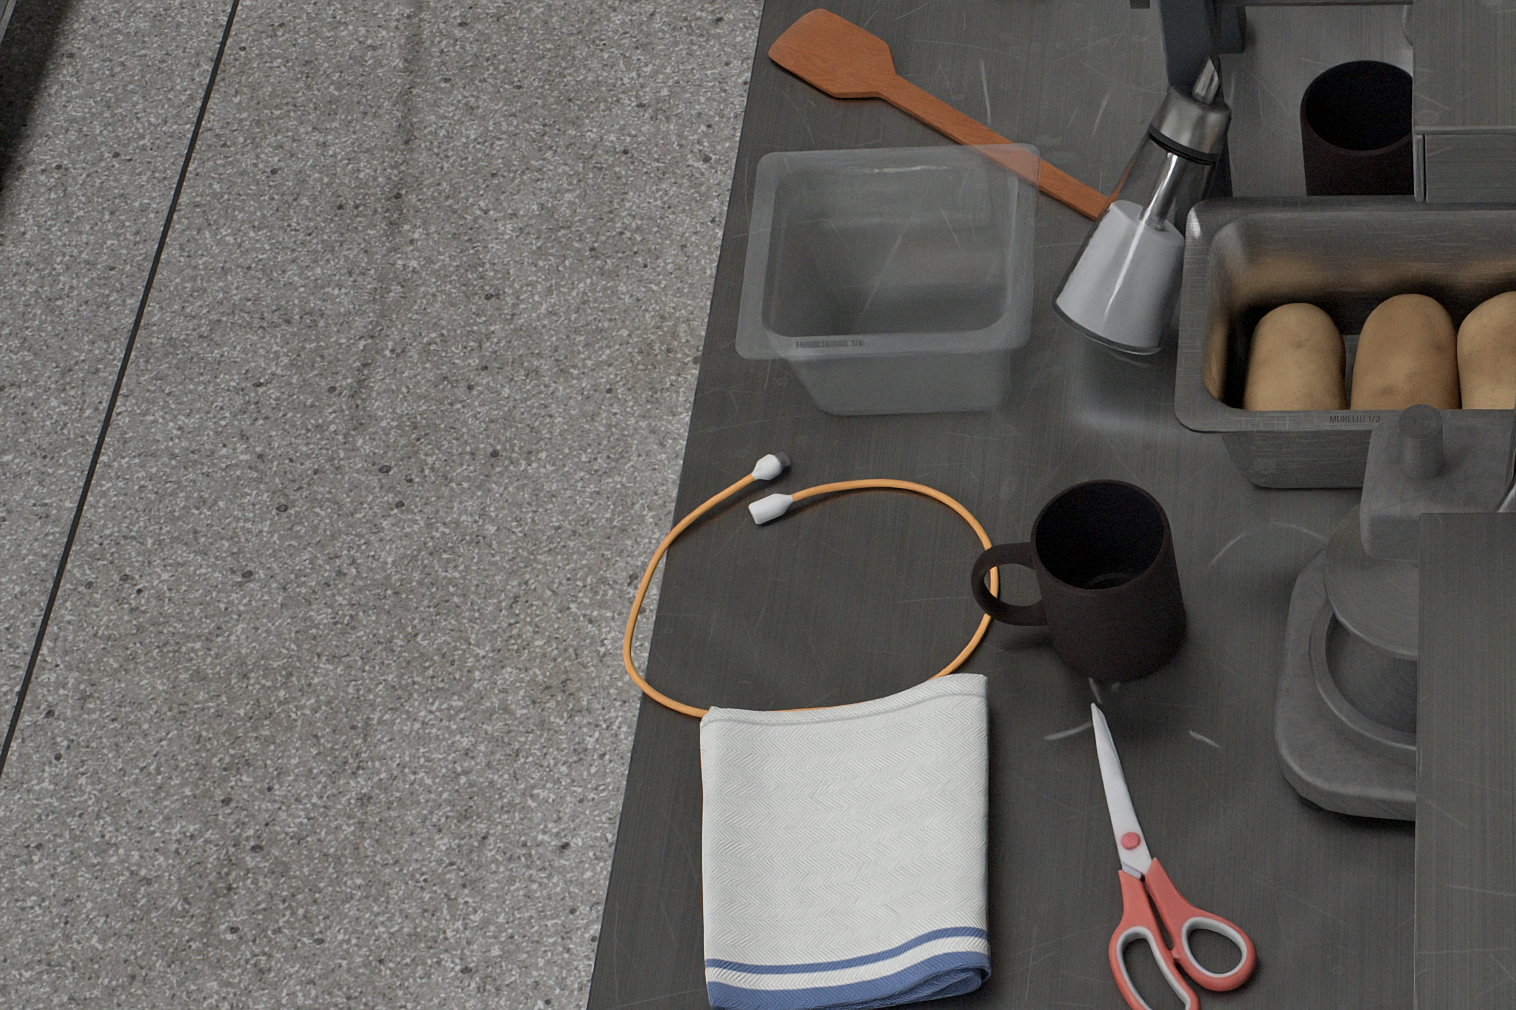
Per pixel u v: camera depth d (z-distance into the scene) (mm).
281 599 2828
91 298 3040
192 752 2739
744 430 1778
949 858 1579
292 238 3074
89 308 3033
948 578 1714
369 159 3130
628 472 2895
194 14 3255
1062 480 1749
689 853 1622
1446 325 1740
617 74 3183
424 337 2996
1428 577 1004
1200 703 1662
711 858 1585
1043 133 1898
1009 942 1585
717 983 1547
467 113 3160
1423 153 941
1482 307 1741
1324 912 1588
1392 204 1722
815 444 1770
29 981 2617
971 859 1581
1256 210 1723
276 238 3075
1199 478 1746
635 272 3032
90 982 2614
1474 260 1746
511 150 3129
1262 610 1694
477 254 3053
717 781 1610
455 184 3106
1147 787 1634
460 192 3100
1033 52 1936
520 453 2912
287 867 2670
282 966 2616
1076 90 1917
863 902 1588
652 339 2984
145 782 2724
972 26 1951
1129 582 1592
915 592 1710
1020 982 1572
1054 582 1595
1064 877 1605
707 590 1716
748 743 1631
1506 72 940
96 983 2613
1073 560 1678
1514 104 933
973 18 1955
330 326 3008
